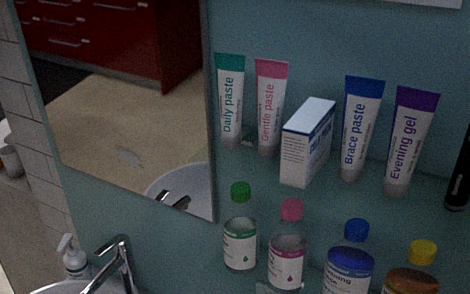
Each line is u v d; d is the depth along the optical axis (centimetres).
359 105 72.8
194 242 127.9
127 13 95.2
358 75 77.1
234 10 83.1
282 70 77.6
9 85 136.7
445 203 73.4
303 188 81.1
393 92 75.4
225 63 82.3
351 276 90.4
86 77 113.2
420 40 69.0
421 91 66.6
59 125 130.7
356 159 77.6
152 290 155.9
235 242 101.9
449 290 90.3
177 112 102.7
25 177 182.4
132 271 141.6
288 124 76.5
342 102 81.3
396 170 73.9
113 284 163.3
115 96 111.1
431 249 80.1
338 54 77.0
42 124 138.3
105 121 118.4
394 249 92.2
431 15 66.5
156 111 106.2
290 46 80.9
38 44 116.4
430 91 72.2
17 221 195.7
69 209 157.1
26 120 142.0
